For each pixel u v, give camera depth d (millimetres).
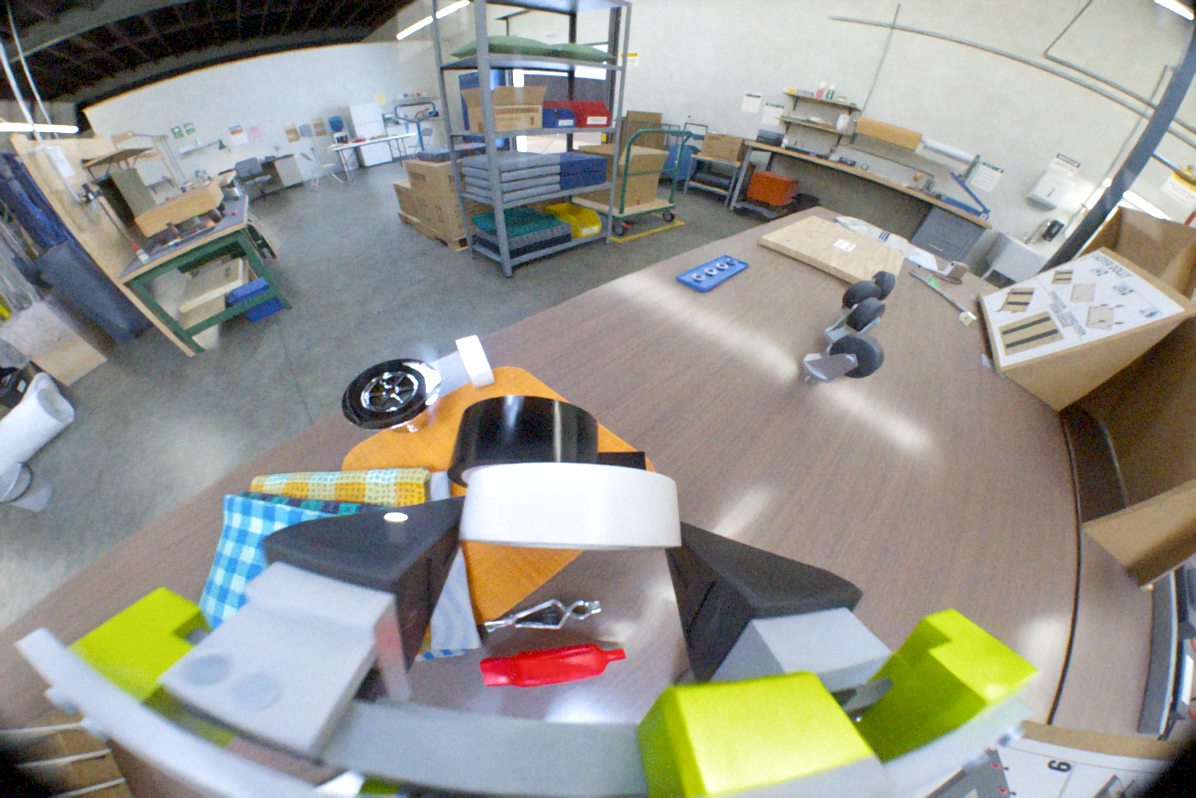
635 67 3308
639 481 70
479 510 67
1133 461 199
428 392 253
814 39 1906
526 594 189
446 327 1648
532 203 2477
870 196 2729
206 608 128
